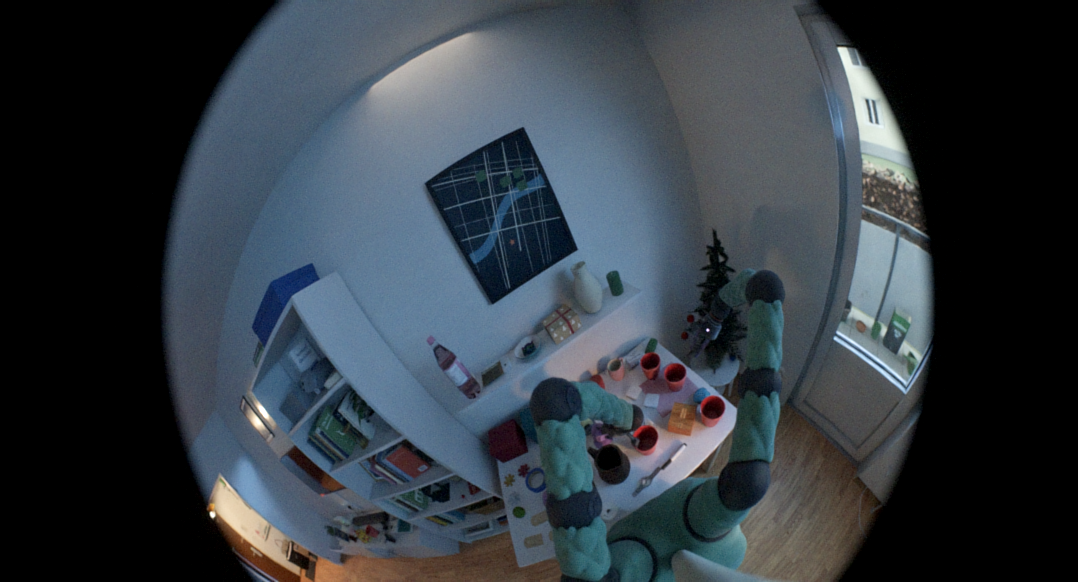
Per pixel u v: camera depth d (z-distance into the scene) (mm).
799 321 637
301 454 707
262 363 334
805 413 680
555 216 840
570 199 848
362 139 508
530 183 768
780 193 525
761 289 310
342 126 446
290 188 419
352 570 717
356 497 1053
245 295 392
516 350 932
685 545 267
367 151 535
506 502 796
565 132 744
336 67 230
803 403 704
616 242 975
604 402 458
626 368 1132
